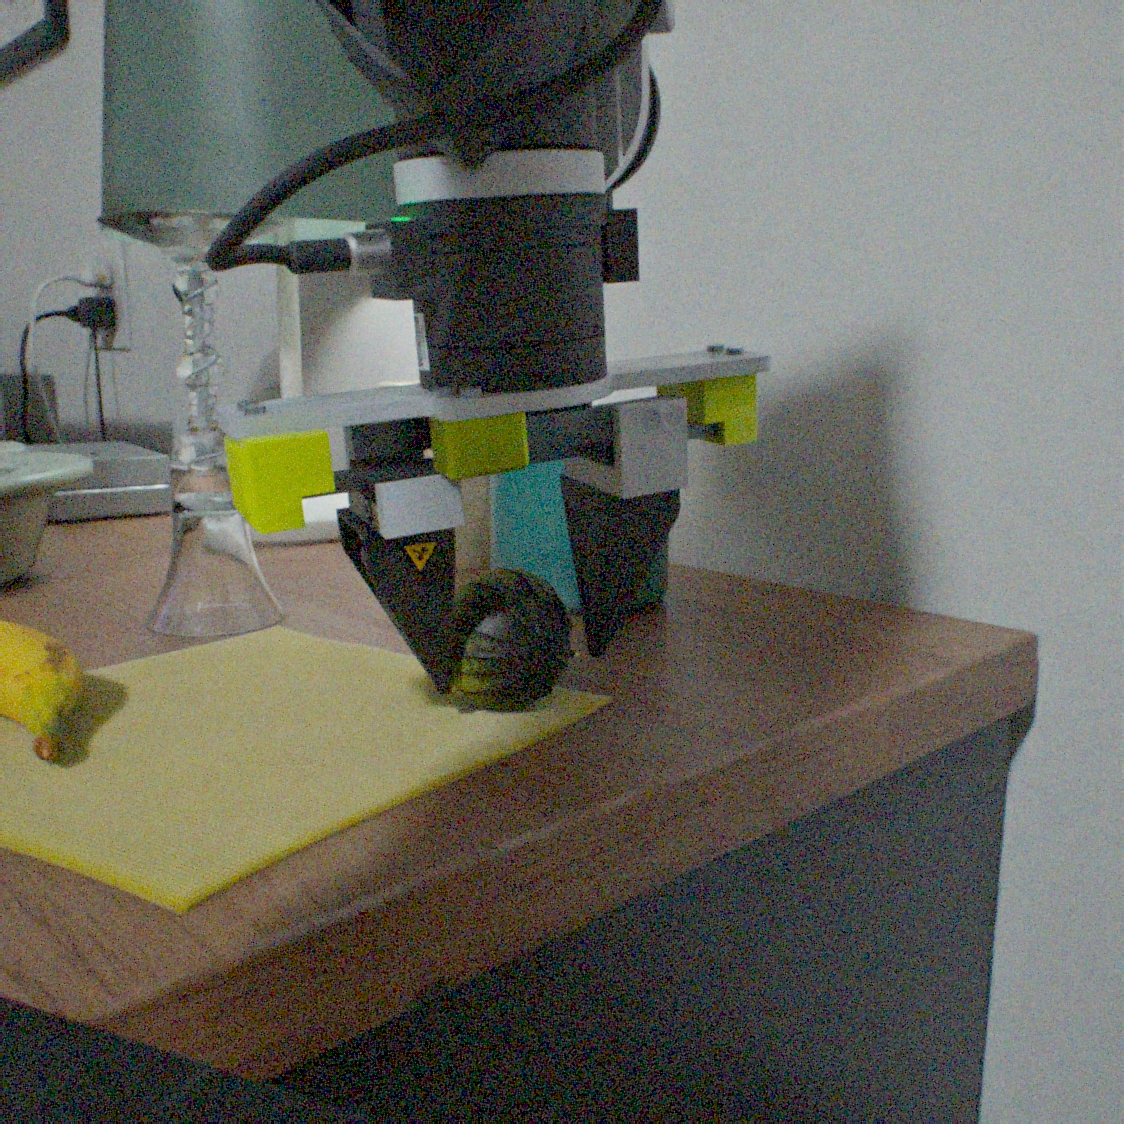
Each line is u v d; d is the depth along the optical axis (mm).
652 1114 321
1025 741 470
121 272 1183
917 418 489
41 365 1456
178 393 1119
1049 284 438
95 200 1228
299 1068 231
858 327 506
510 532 473
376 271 269
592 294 282
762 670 388
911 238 481
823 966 378
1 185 1490
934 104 465
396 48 264
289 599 503
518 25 238
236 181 568
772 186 533
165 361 1134
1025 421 452
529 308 270
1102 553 435
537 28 244
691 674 384
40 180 1363
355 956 224
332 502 690
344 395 288
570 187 266
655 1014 315
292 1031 216
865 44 485
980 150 452
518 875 254
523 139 259
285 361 685
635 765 298
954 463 479
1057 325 437
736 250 554
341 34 259
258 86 564
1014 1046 492
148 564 588
